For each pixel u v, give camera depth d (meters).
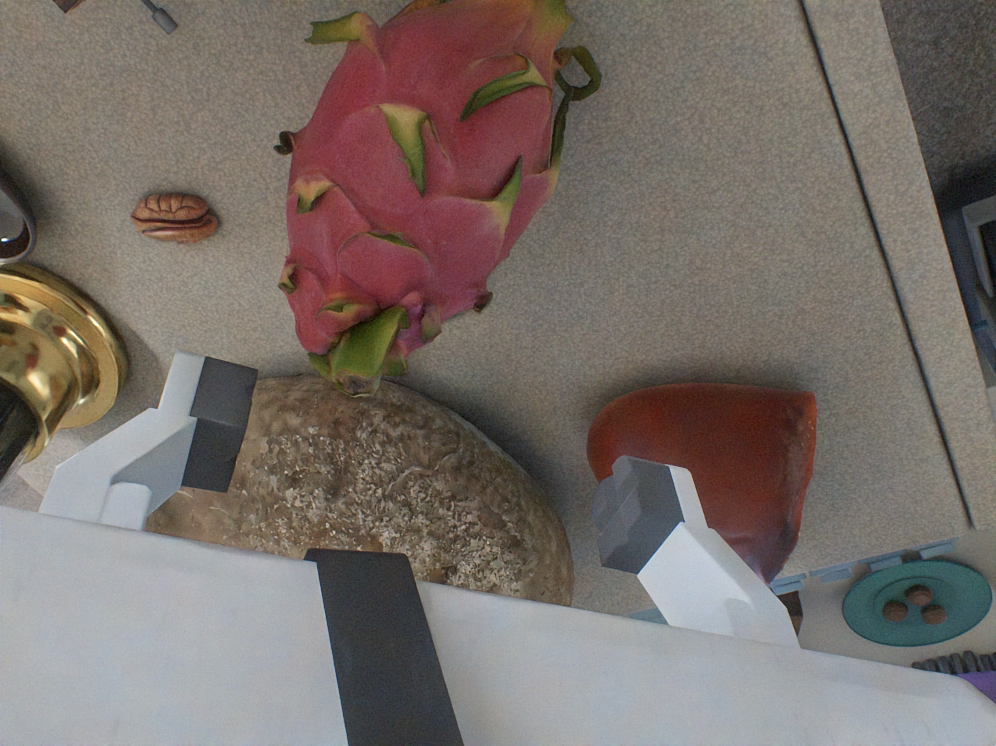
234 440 0.153
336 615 0.117
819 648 0.631
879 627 0.599
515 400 0.381
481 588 0.356
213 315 0.367
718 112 0.294
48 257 0.357
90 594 0.110
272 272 0.351
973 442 0.371
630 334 0.353
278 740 0.105
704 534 0.173
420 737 0.105
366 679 0.110
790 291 0.334
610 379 0.369
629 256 0.331
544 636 0.130
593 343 0.358
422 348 0.368
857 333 0.343
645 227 0.323
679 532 0.174
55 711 0.099
